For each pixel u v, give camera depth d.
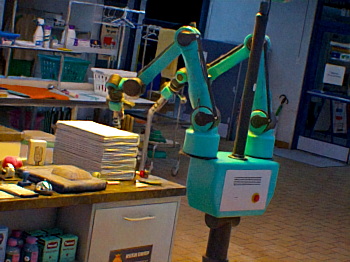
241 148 3.781
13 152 5.140
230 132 14.032
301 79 14.008
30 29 13.298
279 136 14.295
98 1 12.747
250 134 3.919
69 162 4.246
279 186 10.690
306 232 8.460
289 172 11.861
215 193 3.654
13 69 13.326
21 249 3.722
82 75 10.137
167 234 4.330
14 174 3.857
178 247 7.182
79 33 12.647
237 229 8.131
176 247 7.172
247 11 14.710
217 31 15.138
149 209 4.183
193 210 8.627
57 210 4.039
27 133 8.712
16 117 9.589
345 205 10.150
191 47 3.671
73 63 9.938
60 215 4.026
